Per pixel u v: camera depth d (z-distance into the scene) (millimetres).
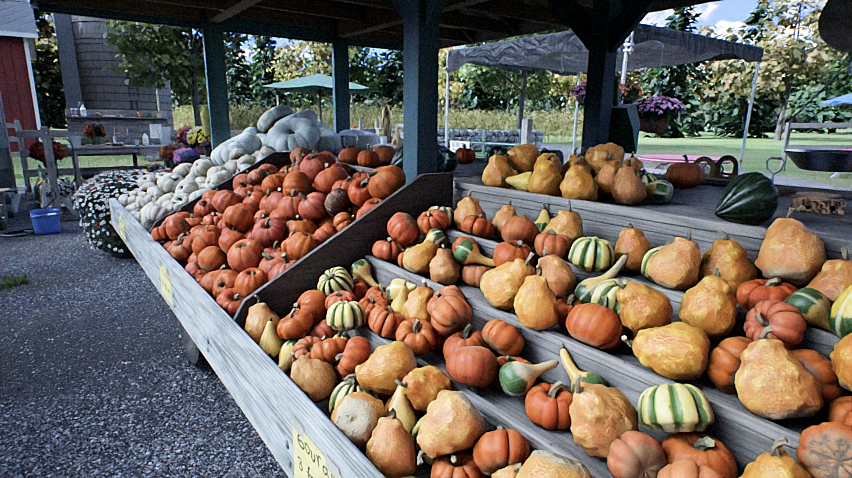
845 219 1245
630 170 1411
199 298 1538
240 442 2269
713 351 821
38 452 2192
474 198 1543
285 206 1879
